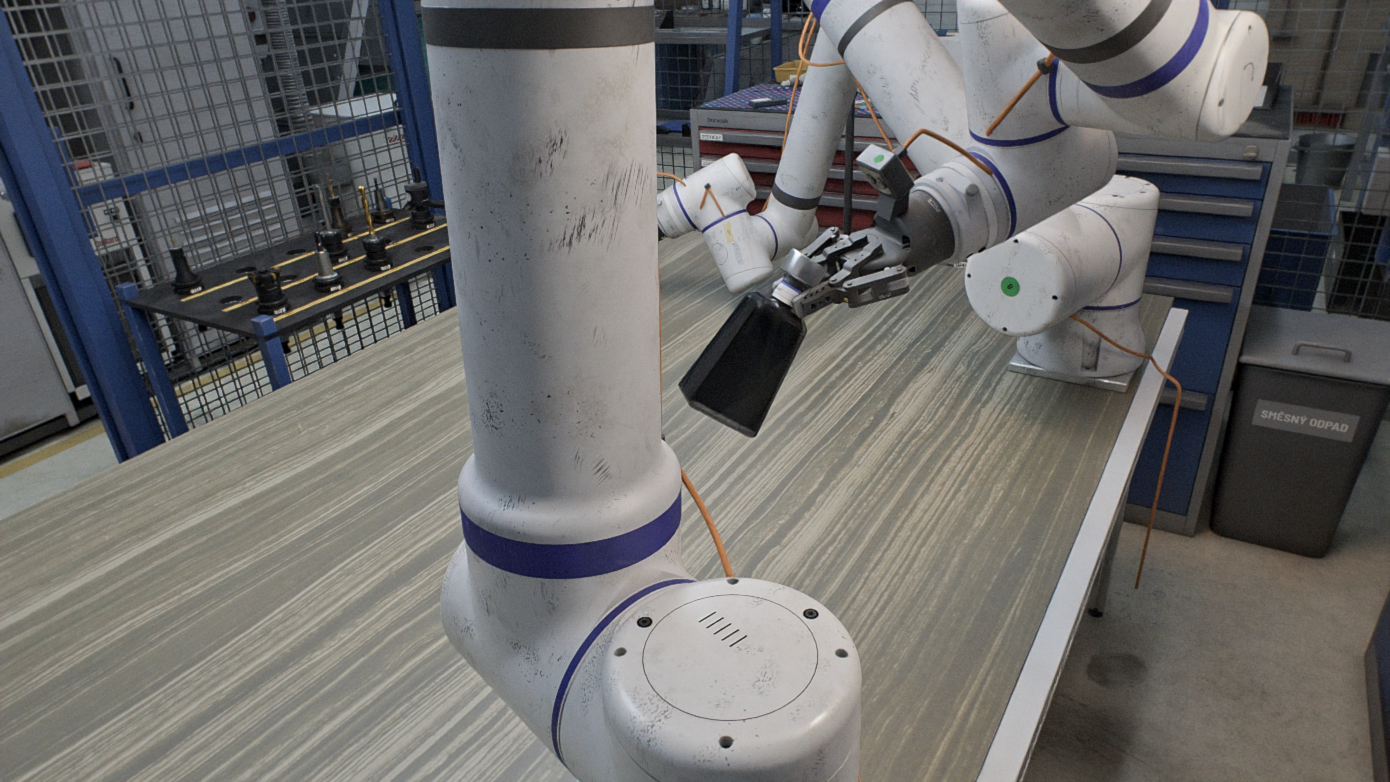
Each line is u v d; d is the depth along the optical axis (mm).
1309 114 5319
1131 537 2351
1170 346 1565
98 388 2069
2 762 877
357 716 906
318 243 1904
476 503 593
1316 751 1737
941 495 1196
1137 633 2042
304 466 1349
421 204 2289
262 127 3561
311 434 1437
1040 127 839
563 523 571
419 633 1010
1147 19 605
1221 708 1841
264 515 1238
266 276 1790
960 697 887
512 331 530
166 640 1021
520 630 610
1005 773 810
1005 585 1030
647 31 500
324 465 1349
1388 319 2825
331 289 1928
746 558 1099
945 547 1097
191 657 994
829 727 492
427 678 947
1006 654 935
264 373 3551
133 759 872
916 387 1472
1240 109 727
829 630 552
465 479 617
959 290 1839
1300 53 5263
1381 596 2107
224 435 1450
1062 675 1942
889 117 1360
